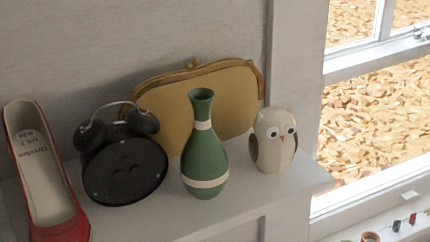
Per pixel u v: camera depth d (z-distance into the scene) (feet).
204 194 2.468
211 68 2.692
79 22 2.488
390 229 4.629
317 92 3.362
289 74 3.177
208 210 2.477
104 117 2.797
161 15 2.669
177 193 2.579
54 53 2.504
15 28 2.365
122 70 2.714
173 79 2.617
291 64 3.146
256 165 2.672
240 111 2.844
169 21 2.706
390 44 3.985
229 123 2.844
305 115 3.411
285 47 3.062
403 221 4.634
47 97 2.593
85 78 2.639
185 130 2.722
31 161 2.424
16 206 2.527
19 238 2.356
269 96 3.197
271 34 2.984
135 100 2.572
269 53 3.060
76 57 2.564
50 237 2.225
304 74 3.234
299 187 2.596
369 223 4.695
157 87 2.596
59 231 2.251
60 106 2.649
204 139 2.371
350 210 4.566
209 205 2.505
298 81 3.239
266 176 2.669
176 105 2.650
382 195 4.687
